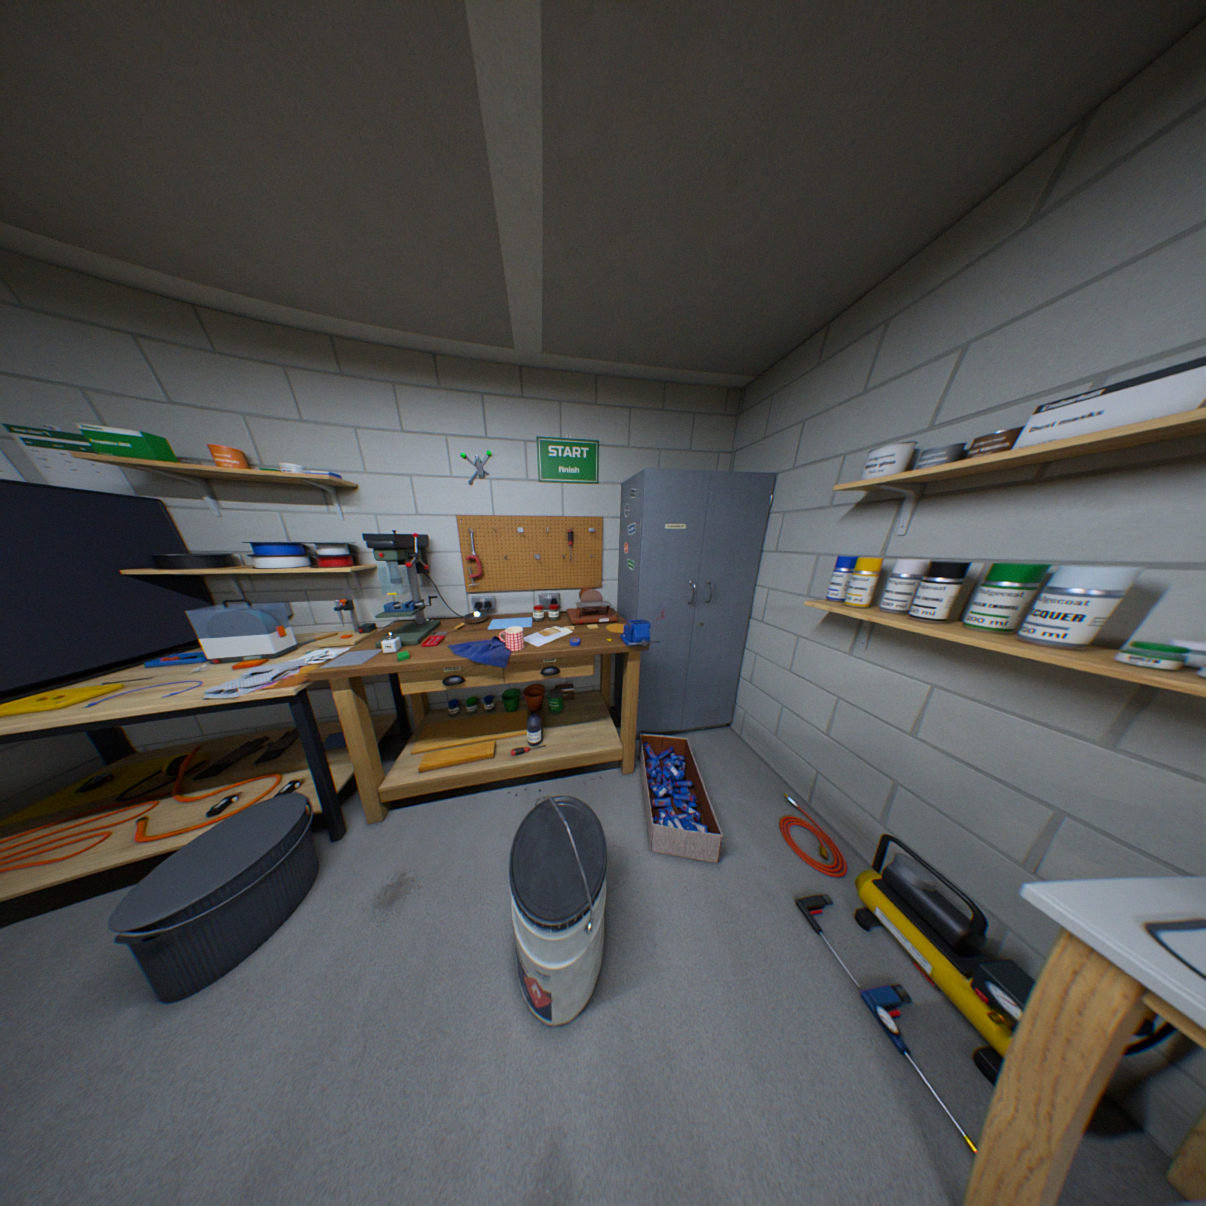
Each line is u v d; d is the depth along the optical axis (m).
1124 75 0.734
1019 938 0.867
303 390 1.292
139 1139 0.758
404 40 0.592
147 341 1.196
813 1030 0.811
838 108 0.673
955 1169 0.713
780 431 1.412
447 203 0.784
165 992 0.893
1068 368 0.737
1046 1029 0.514
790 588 1.387
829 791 1.270
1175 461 0.649
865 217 0.856
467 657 1.122
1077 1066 0.500
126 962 0.994
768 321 1.164
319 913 1.023
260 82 0.659
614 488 1.668
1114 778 0.714
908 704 0.988
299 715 1.053
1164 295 0.672
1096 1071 0.492
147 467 1.164
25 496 1.053
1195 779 0.657
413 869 1.116
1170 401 0.589
